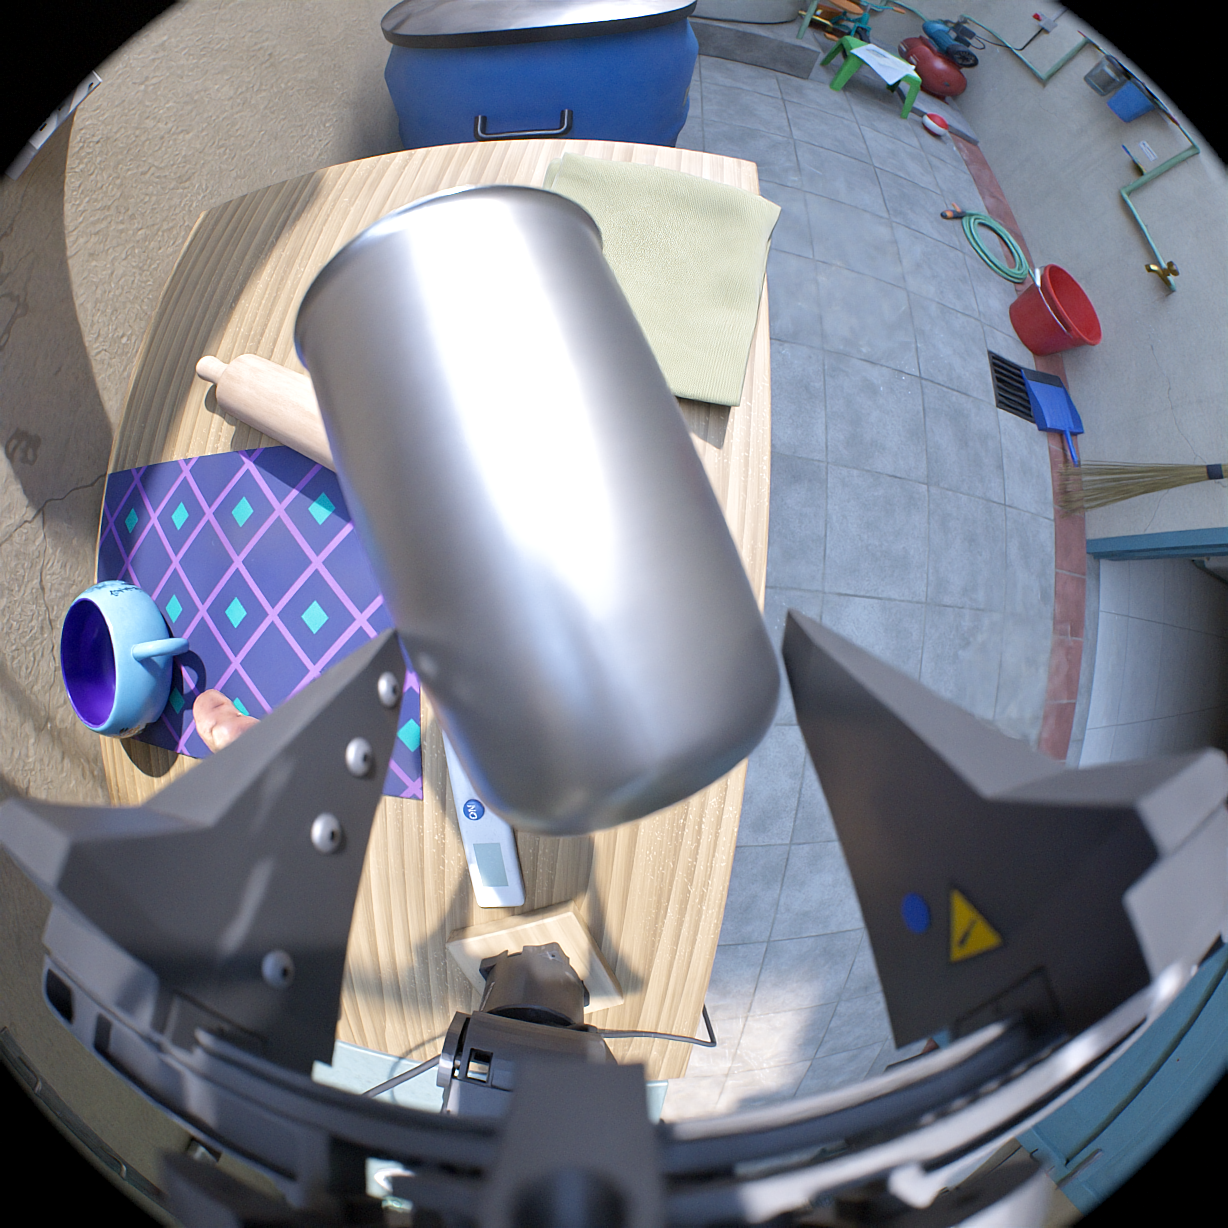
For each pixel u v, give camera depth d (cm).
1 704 15.0
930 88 97.8
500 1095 14.3
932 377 112.1
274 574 27.3
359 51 31.0
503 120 42.0
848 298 110.0
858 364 110.6
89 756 25.7
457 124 42.4
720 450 29.0
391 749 8.9
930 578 113.5
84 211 10.3
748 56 99.9
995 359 114.7
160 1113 13.4
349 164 26.3
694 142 105.7
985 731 5.5
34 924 12.0
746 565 29.3
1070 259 93.4
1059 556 116.7
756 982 115.1
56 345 15.5
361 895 28.6
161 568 26.6
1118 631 120.1
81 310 16.8
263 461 27.0
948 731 5.6
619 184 26.5
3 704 15.2
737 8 74.3
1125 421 92.0
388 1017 29.0
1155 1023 33.1
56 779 20.7
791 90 106.3
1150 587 121.5
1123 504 98.8
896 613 113.2
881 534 112.3
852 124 108.2
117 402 25.9
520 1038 17.2
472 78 34.2
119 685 20.7
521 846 29.1
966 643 114.9
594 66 34.8
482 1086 14.4
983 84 79.3
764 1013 115.7
